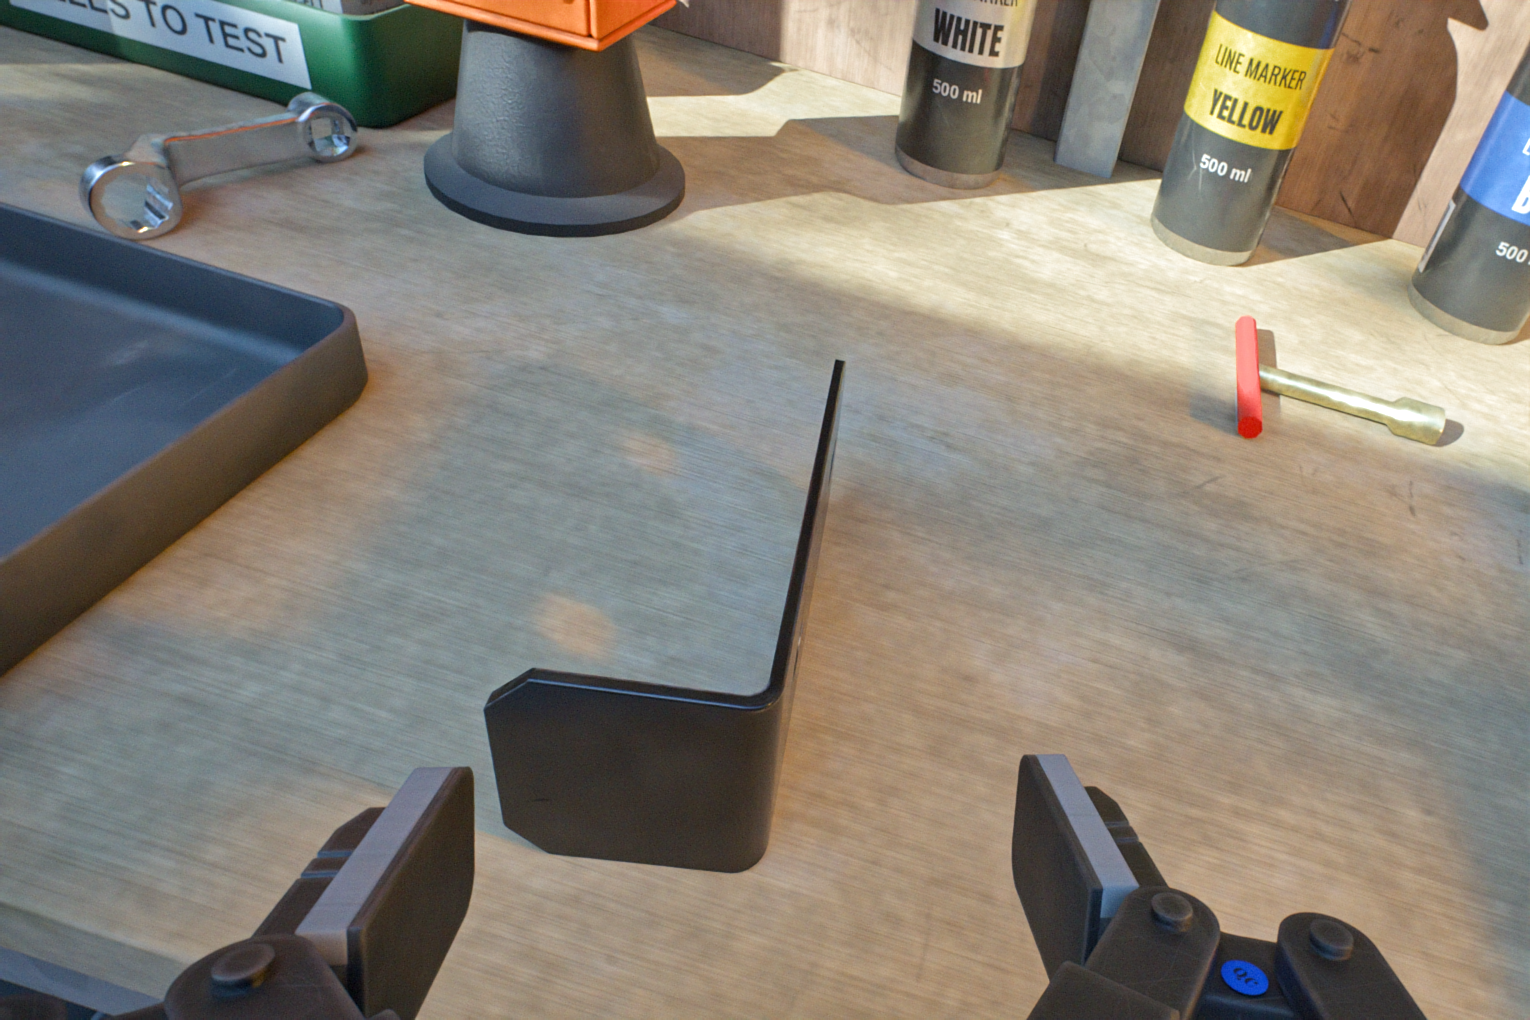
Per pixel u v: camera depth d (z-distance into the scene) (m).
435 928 0.124
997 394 0.387
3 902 0.183
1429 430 0.418
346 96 0.437
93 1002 0.214
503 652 0.247
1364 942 0.112
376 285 0.356
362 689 0.231
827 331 0.397
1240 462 0.386
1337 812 0.263
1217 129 0.493
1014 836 0.157
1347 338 0.497
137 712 0.215
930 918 0.217
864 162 0.541
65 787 0.200
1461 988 0.231
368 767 0.216
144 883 0.189
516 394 0.325
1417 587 0.348
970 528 0.321
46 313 0.302
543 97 0.393
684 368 0.356
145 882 0.189
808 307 0.408
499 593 0.260
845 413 0.356
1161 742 0.269
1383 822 0.264
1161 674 0.288
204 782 0.206
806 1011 0.196
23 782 0.199
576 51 0.391
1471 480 0.413
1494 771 0.287
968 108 0.510
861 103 0.614
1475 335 0.522
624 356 0.354
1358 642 0.318
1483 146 0.497
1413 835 0.262
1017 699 0.270
